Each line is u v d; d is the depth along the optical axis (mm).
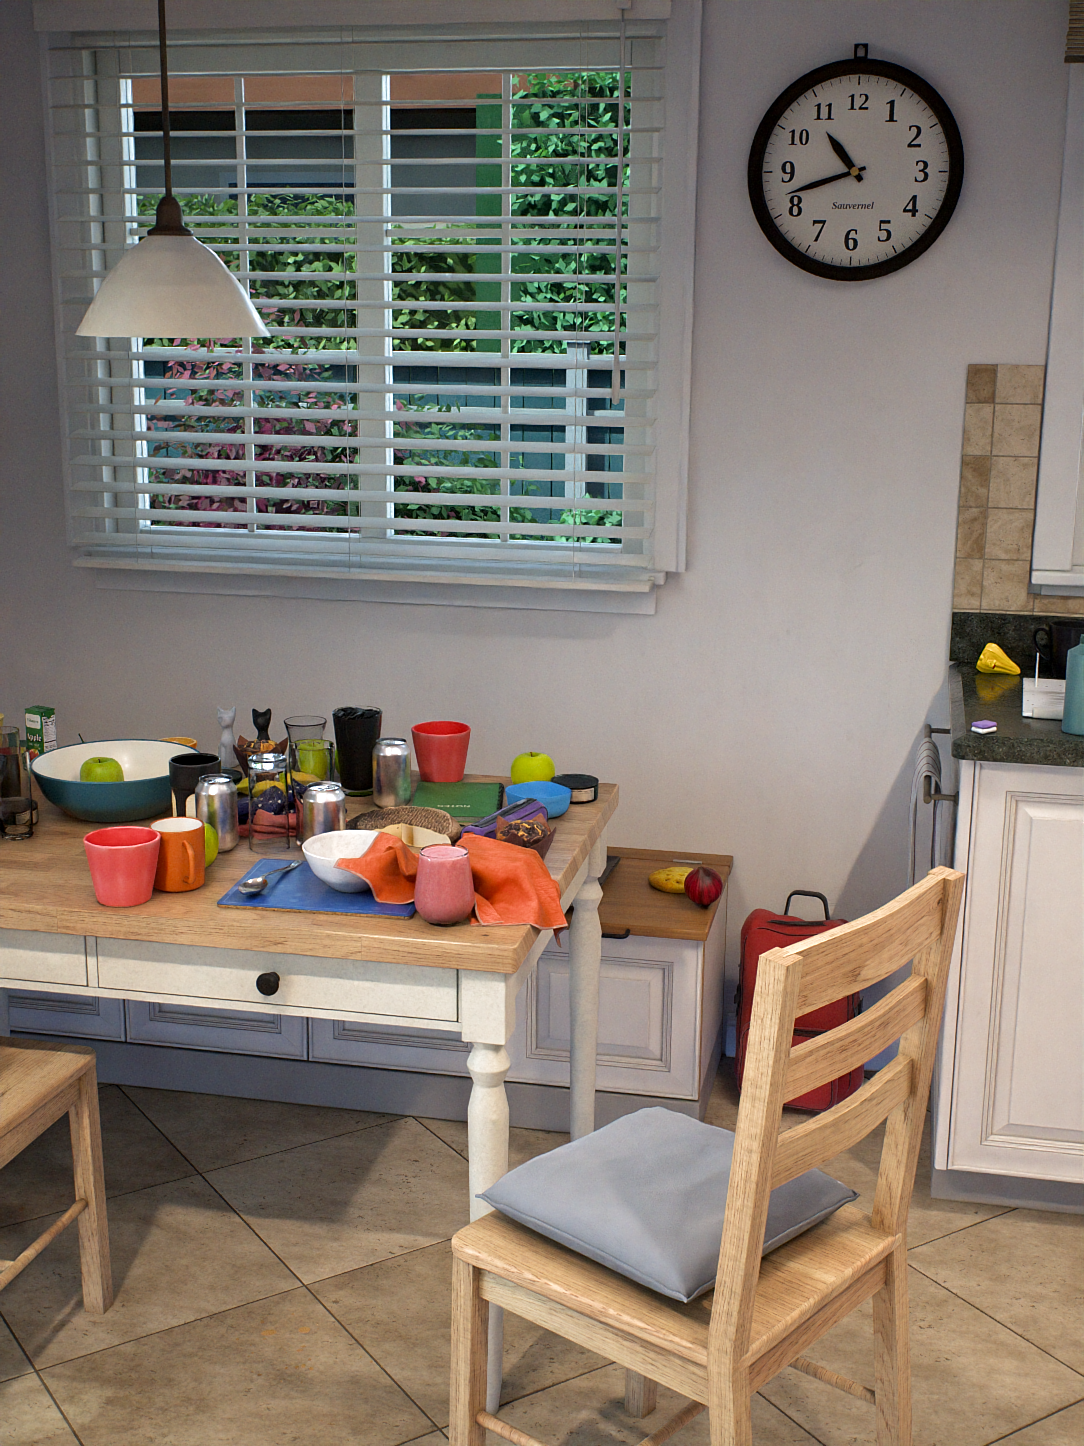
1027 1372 2772
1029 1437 2615
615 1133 2373
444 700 3861
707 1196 2196
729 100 3454
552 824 2987
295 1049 3633
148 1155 3434
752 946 3629
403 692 3877
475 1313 2278
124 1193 3292
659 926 3373
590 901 3220
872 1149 3485
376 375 3776
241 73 3559
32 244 3821
